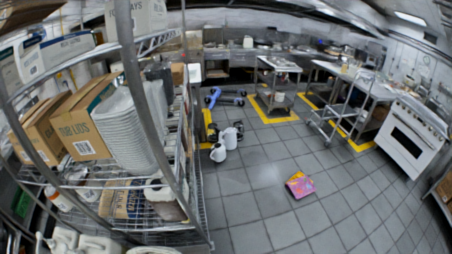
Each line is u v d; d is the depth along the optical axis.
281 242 0.999
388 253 0.675
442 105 2.082
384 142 1.604
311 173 1.560
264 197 1.346
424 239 0.556
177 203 0.503
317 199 1.300
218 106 2.652
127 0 0.133
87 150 0.368
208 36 3.444
